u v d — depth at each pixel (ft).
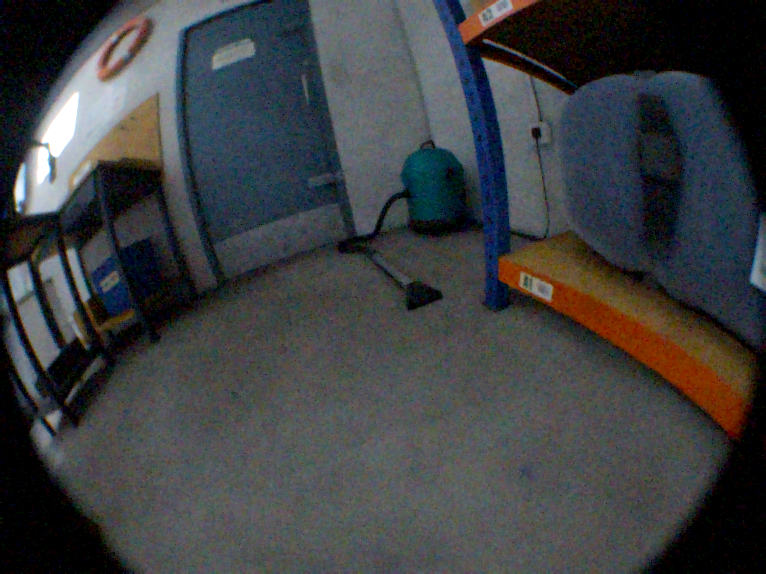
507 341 1.226
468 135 3.262
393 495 0.606
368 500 0.597
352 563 0.349
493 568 0.245
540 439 0.641
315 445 0.856
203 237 3.476
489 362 1.124
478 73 0.854
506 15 0.407
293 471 0.726
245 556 0.293
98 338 1.406
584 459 0.462
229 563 0.229
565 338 1.079
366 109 3.668
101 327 1.711
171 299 3.548
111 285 1.812
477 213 3.929
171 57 1.404
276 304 2.434
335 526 0.495
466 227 3.864
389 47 3.139
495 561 0.269
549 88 1.487
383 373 1.237
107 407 0.830
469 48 0.769
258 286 3.228
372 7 2.473
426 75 3.356
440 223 3.407
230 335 1.957
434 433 0.834
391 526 0.487
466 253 2.681
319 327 1.818
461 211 3.441
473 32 0.636
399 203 4.649
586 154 0.645
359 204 4.388
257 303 2.589
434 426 0.866
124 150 1.847
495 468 0.608
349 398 1.107
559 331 1.148
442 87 3.177
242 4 1.403
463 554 0.332
